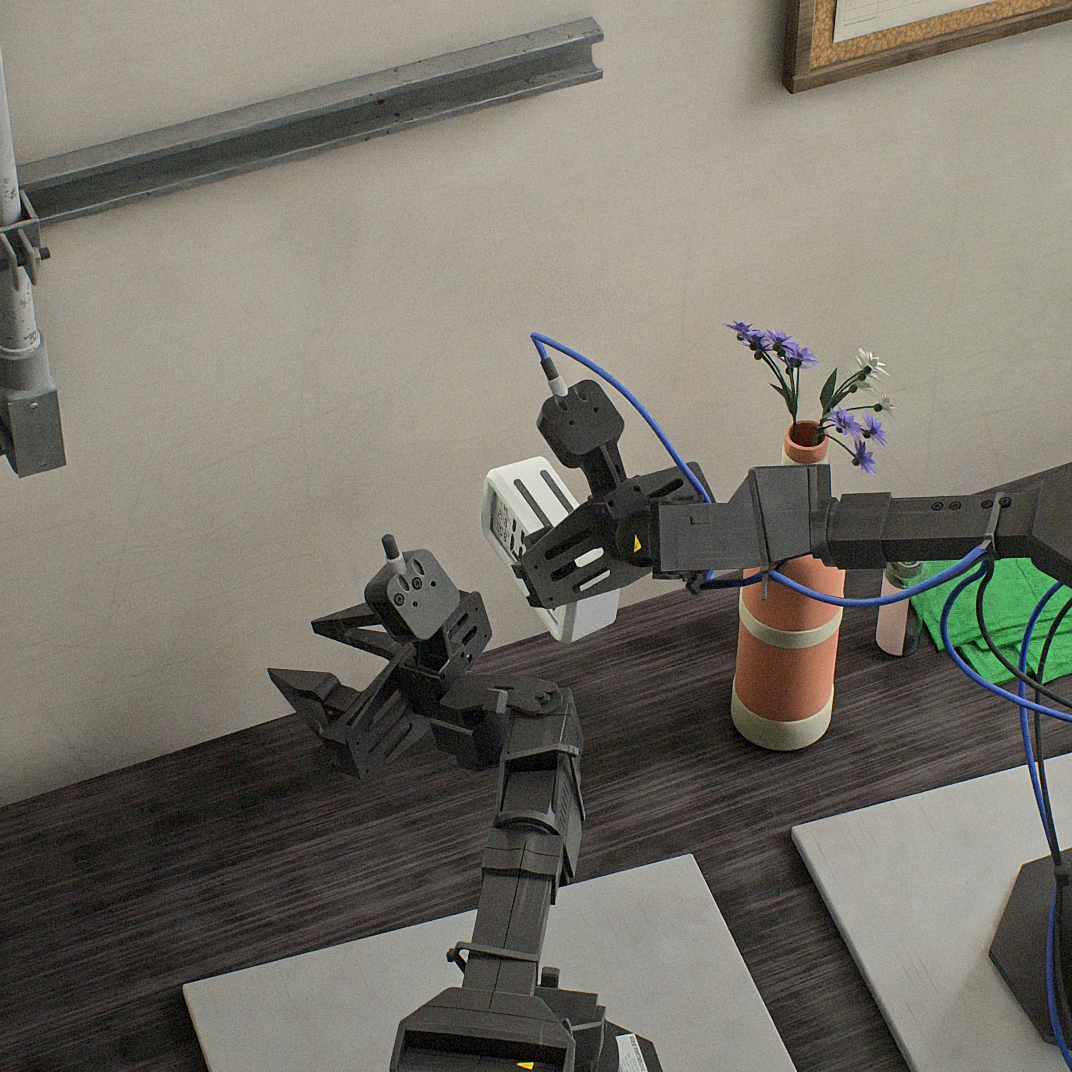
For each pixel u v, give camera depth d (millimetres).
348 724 2046
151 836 2385
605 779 2432
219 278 2225
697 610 2561
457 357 2377
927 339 2594
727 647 2532
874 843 2373
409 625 1995
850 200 2447
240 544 2409
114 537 2347
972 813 2395
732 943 2304
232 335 2266
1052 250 2588
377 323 2319
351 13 2121
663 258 2401
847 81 2361
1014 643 2528
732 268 2441
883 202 2464
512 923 1878
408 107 2194
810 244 2460
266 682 2525
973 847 2371
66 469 2282
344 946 2297
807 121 2371
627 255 2383
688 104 2308
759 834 2394
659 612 2559
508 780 1972
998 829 2384
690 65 2283
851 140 2404
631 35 2240
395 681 2052
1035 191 2532
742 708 2442
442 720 2028
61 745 2471
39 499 2290
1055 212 2559
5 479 2263
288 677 2097
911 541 2044
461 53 2179
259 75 2122
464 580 2546
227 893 2347
